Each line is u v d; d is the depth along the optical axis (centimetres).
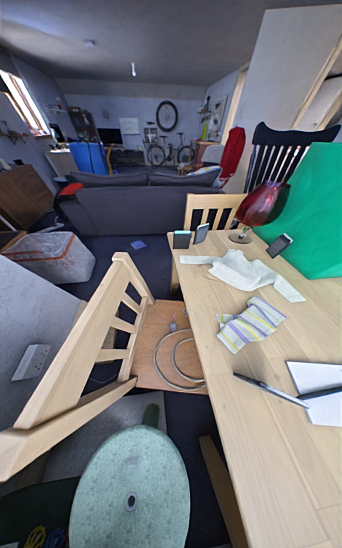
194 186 142.0
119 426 65.4
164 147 502.7
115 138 455.5
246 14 143.5
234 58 230.3
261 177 105.2
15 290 56.0
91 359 24.6
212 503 53.3
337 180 34.9
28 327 59.4
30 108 271.1
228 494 38.8
